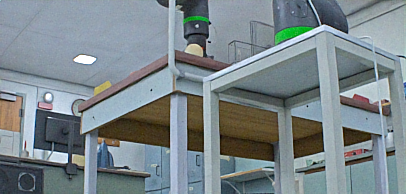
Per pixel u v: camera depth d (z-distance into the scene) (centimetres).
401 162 131.4
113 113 199.2
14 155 343.7
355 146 461.8
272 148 287.2
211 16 497.0
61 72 632.0
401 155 131.8
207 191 145.4
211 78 152.9
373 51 125.2
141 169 700.7
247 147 276.1
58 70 625.2
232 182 584.2
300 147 276.7
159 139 244.0
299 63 141.1
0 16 480.2
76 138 383.8
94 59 592.2
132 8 477.7
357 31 482.1
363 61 131.4
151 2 467.6
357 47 128.2
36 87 636.0
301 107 201.6
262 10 485.9
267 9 484.0
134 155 699.5
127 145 696.8
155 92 176.6
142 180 395.4
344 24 161.3
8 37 527.7
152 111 224.9
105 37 537.5
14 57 581.1
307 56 128.0
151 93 178.6
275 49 133.4
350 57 128.7
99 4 467.9
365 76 146.2
